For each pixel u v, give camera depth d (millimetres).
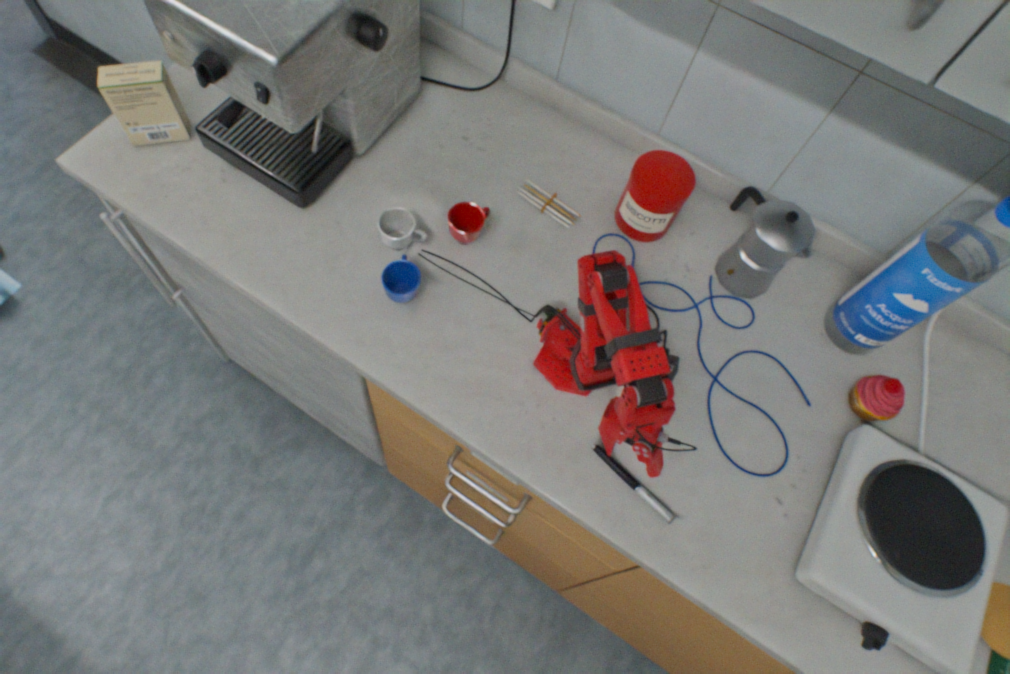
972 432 931
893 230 961
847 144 901
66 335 1850
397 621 1579
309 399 1548
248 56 782
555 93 1123
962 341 997
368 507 1694
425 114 1130
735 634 906
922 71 490
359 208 1034
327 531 1661
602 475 869
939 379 966
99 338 1852
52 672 1487
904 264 821
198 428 1756
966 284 771
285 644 1542
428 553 1653
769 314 996
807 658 786
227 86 874
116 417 1755
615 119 1090
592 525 839
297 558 1628
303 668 1522
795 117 915
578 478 865
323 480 1717
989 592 777
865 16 484
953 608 764
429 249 1009
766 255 908
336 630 1562
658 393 685
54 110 2204
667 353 762
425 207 1043
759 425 915
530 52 1108
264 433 1762
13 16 2385
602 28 988
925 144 839
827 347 977
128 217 1180
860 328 919
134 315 1891
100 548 1609
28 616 1533
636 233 1024
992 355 990
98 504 1654
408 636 1566
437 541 1667
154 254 1301
